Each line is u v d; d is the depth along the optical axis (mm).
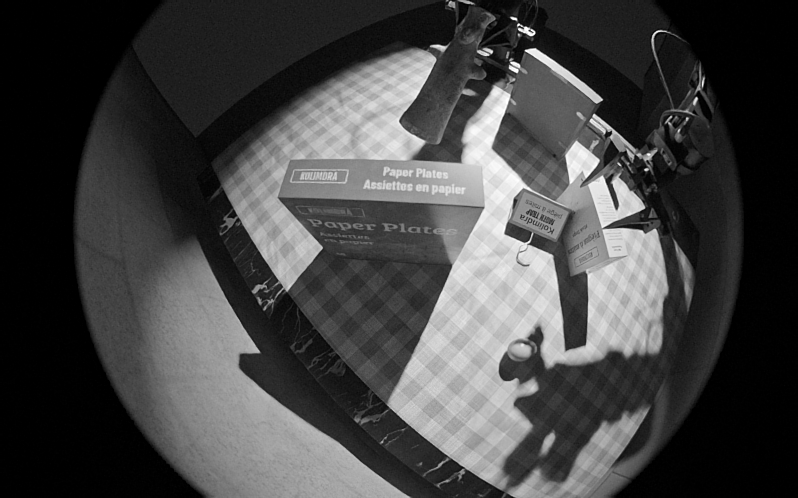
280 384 433
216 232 795
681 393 331
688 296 404
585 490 246
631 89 2013
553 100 471
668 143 173
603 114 1748
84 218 146
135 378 128
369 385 387
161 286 304
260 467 192
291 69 2006
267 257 480
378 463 413
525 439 333
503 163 560
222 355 343
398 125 609
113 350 117
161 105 994
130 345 154
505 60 691
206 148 1652
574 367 381
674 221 497
